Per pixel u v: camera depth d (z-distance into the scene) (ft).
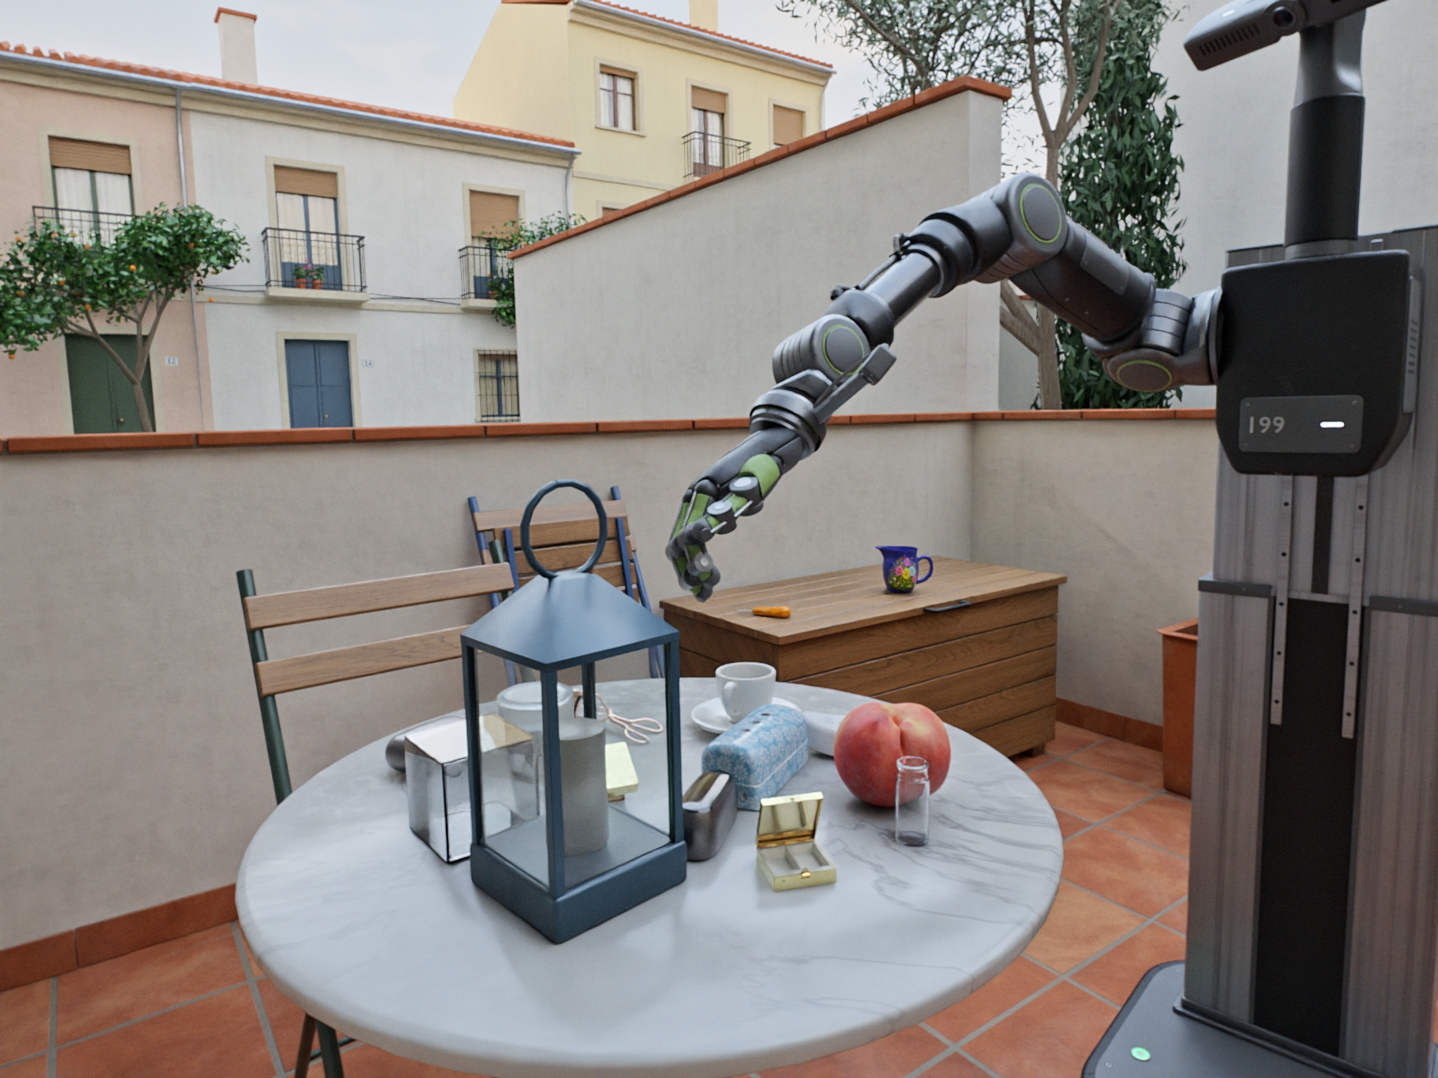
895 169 11.874
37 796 5.603
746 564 8.763
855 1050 4.909
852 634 7.259
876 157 12.129
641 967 1.737
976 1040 4.968
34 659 5.541
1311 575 3.503
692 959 1.759
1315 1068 3.609
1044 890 1.991
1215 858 3.821
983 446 10.482
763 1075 4.739
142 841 5.954
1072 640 9.733
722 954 1.773
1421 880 3.346
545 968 1.740
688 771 2.678
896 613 7.449
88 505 5.642
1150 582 8.969
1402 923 3.398
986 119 11.059
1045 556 9.923
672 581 8.271
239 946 6.004
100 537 5.691
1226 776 3.766
